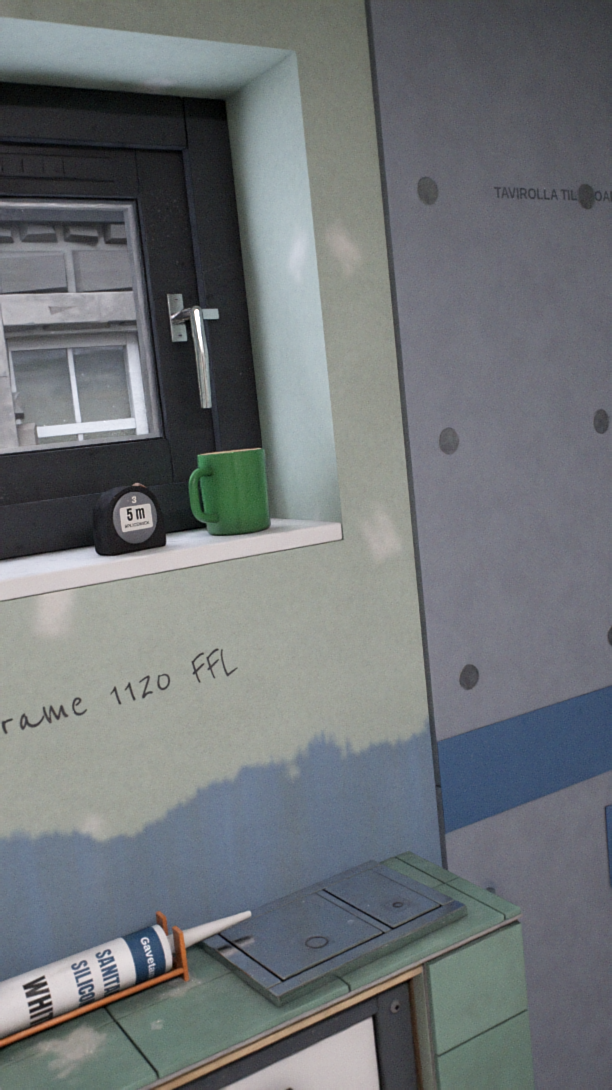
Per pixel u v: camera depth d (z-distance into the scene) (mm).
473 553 1288
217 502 1164
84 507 1205
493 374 1290
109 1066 898
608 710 1431
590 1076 1453
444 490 1258
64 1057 917
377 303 1205
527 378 1321
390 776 1252
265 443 1321
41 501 1179
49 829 1027
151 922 1092
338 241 1172
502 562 1315
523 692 1346
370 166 1190
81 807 1044
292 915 1107
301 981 978
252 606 1137
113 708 1056
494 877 1335
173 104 1238
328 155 1159
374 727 1235
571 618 1386
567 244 1346
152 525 1117
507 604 1323
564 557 1373
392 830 1257
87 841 1049
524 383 1319
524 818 1359
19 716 1005
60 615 1022
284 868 1177
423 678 1271
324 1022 1010
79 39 1036
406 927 1059
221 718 1124
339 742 1209
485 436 1289
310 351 1198
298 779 1181
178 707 1095
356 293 1189
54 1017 970
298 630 1171
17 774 1007
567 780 1395
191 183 1258
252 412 1317
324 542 1184
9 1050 937
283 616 1159
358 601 1213
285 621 1161
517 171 1294
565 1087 1427
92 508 1210
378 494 1220
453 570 1272
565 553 1374
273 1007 962
